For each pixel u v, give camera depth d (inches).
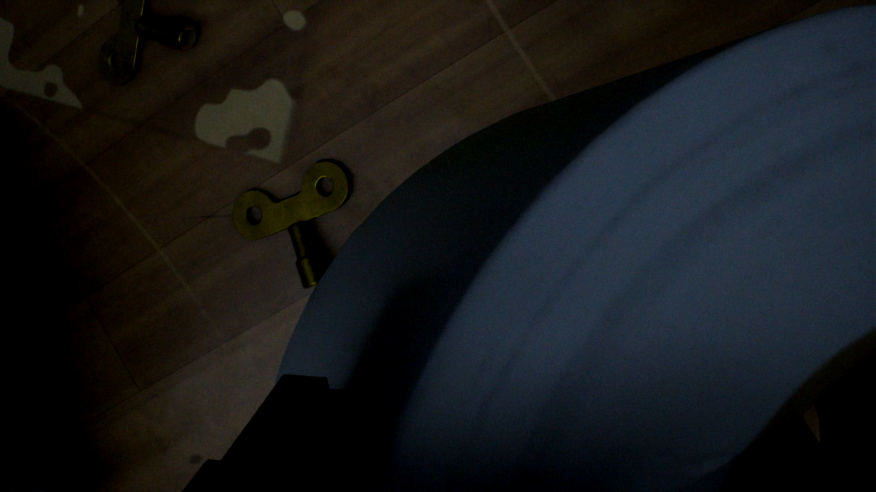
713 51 5.35
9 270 19.41
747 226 5.05
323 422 5.18
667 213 4.98
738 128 5.05
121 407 19.29
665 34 15.76
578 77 16.20
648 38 15.83
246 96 17.57
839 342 5.13
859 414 8.87
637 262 4.94
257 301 18.19
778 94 5.10
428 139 16.95
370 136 17.18
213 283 18.34
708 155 5.02
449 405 4.78
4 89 18.75
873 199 5.19
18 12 18.41
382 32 16.82
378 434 5.00
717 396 5.00
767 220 5.07
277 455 4.59
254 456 4.56
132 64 17.80
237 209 17.86
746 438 5.02
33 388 19.75
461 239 5.55
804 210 5.11
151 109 18.06
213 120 17.79
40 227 19.05
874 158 5.19
